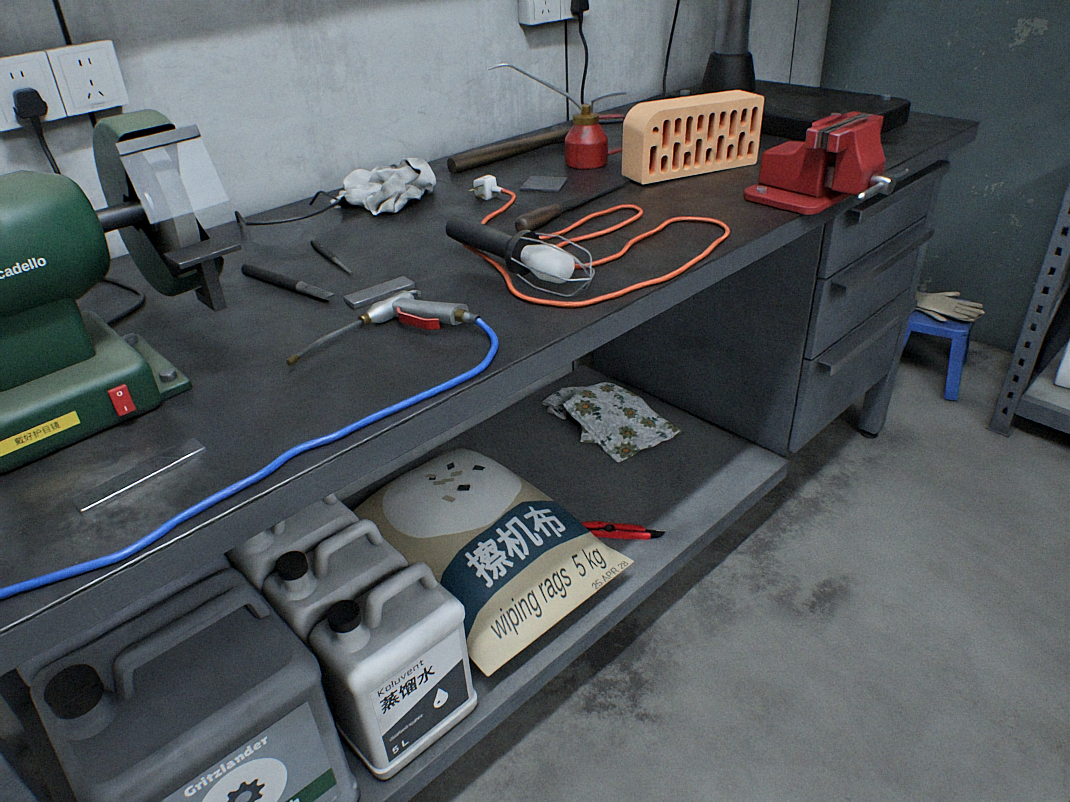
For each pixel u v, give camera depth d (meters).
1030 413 1.935
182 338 0.922
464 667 1.115
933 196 1.661
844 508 1.806
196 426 0.760
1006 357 2.334
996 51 2.049
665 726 1.356
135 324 0.962
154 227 0.794
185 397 0.807
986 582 1.589
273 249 1.151
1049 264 1.760
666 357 1.803
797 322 1.499
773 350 1.569
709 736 1.334
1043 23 1.941
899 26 2.205
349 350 0.875
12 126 0.985
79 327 0.751
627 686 1.430
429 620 1.029
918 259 1.741
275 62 1.232
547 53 1.621
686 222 1.159
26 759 1.347
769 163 1.217
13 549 0.620
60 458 0.725
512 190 1.325
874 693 1.385
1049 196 2.101
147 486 0.683
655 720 1.367
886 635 1.493
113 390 0.741
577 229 1.155
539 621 1.241
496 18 1.497
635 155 1.295
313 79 1.287
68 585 0.583
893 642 1.477
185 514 0.638
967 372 2.273
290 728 0.903
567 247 1.098
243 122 1.233
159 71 1.116
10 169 1.030
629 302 0.943
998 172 2.174
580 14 1.573
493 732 1.363
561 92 1.354
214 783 0.850
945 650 1.454
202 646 0.910
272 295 1.012
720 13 1.628
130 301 1.022
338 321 0.938
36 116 0.980
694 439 1.740
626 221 1.155
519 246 0.982
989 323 2.370
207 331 0.934
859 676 1.418
